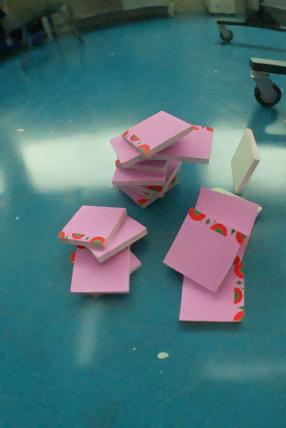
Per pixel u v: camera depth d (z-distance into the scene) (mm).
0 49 2483
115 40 1257
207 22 1438
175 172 373
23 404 211
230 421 176
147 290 300
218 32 1131
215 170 406
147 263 323
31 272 341
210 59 771
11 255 367
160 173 340
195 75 675
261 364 213
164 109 556
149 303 289
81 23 2473
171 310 279
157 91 628
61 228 384
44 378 238
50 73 1014
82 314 291
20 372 243
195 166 419
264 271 285
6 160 557
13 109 798
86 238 313
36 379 237
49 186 454
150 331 266
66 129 580
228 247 267
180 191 390
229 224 279
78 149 511
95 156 483
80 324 283
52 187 450
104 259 301
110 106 614
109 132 530
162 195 373
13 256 365
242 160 351
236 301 261
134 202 391
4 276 343
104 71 831
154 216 368
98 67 887
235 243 264
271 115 489
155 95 613
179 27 1324
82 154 497
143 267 321
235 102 540
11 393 221
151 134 323
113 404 212
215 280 268
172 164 376
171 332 262
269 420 163
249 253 305
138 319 278
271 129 456
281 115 486
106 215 349
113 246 306
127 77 739
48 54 1470
